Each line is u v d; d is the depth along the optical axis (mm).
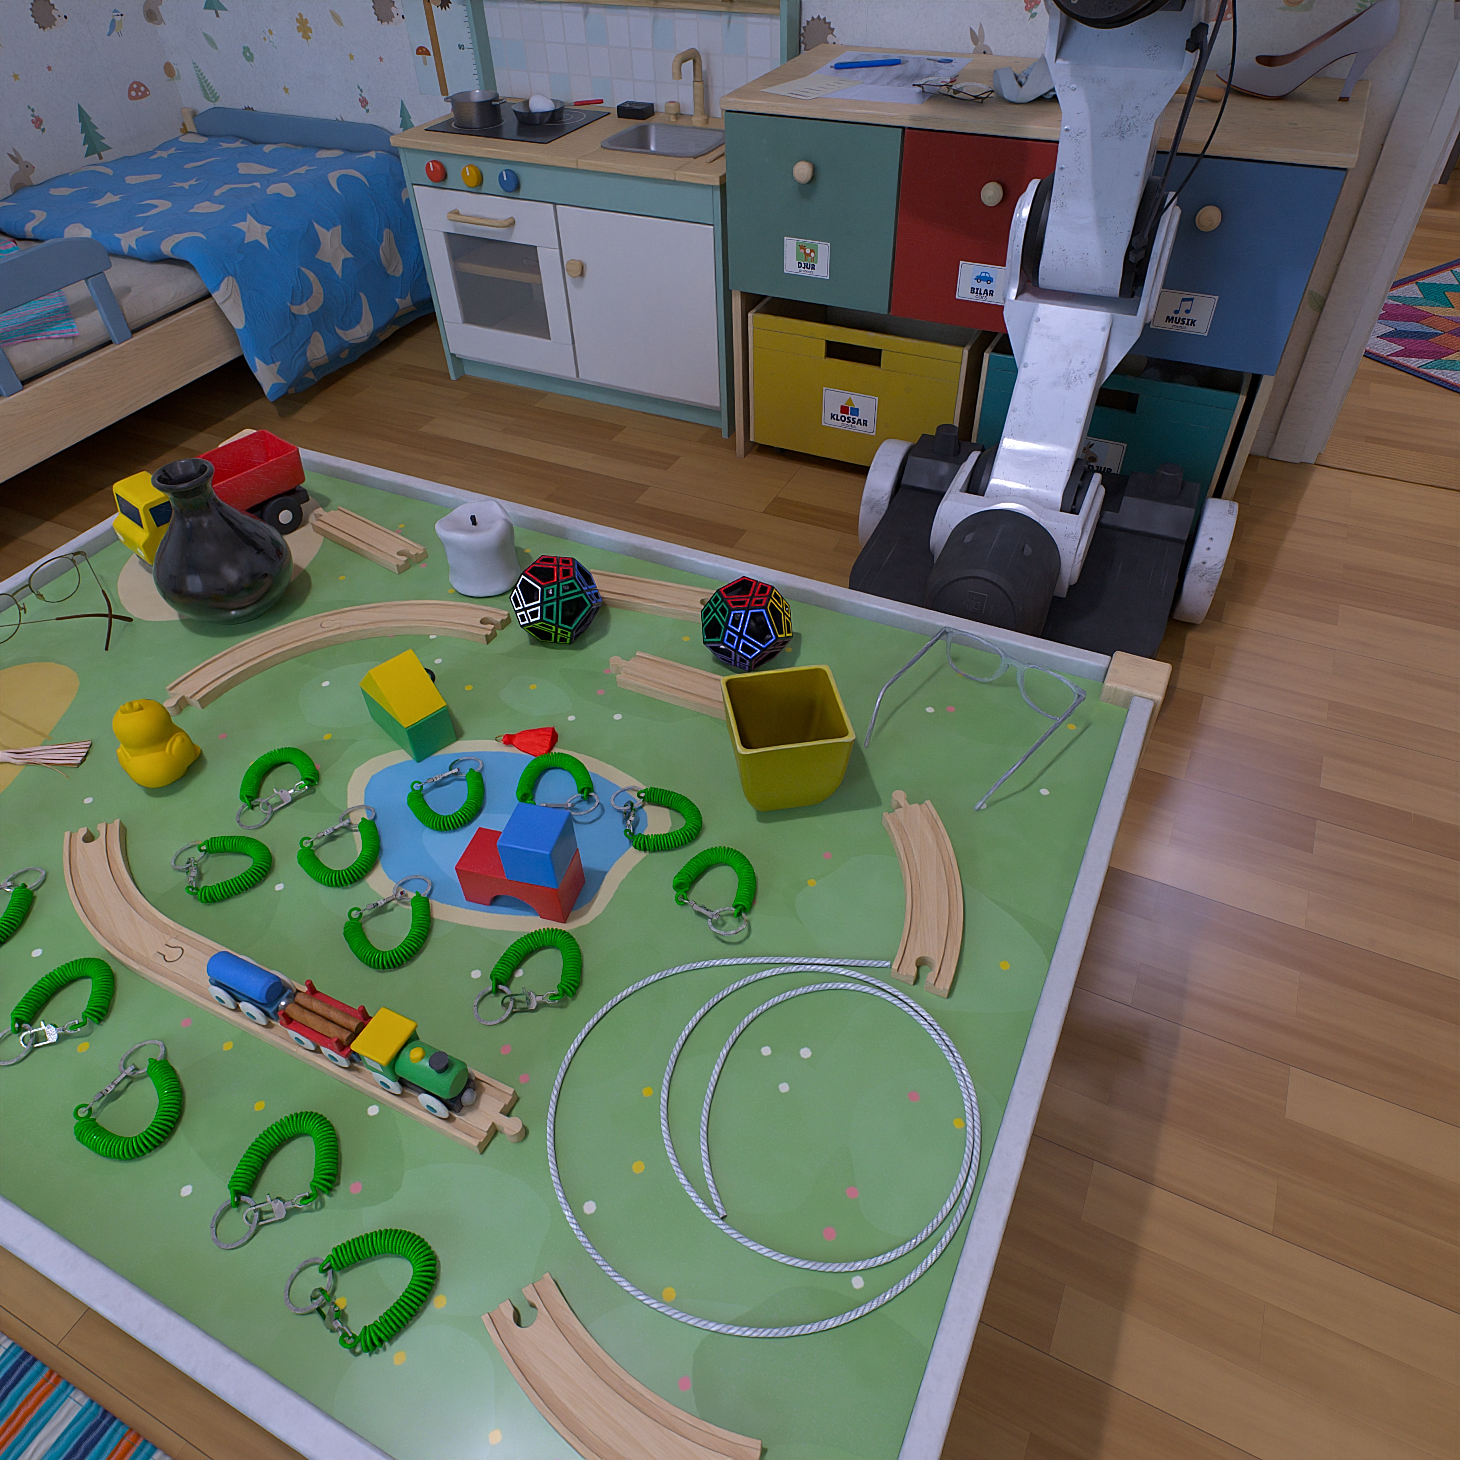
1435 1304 957
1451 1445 878
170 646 986
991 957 709
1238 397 1628
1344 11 1604
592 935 732
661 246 1974
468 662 956
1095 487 1380
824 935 726
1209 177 1442
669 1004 690
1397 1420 892
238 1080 659
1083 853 773
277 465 1079
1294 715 1532
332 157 2473
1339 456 2060
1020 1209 1029
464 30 2261
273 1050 673
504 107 2210
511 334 2273
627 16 2060
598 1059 662
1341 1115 1089
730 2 1948
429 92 2395
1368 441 2109
